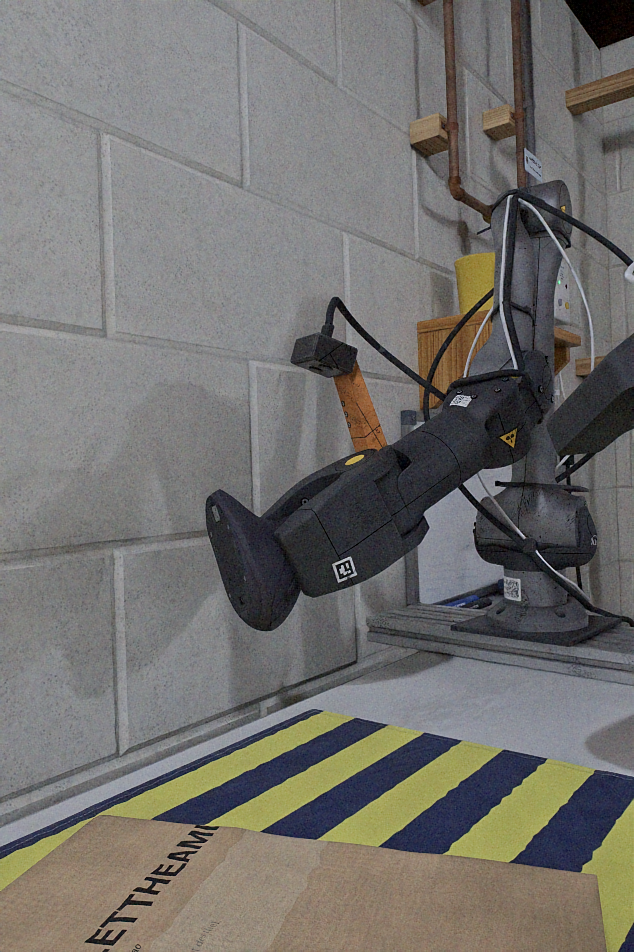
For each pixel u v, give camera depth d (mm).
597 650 695
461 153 1317
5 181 623
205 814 443
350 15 1046
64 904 347
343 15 1032
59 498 655
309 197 958
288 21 934
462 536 1246
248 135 868
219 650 805
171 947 311
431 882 353
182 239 780
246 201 862
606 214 2018
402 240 1143
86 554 679
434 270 1228
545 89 1671
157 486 744
